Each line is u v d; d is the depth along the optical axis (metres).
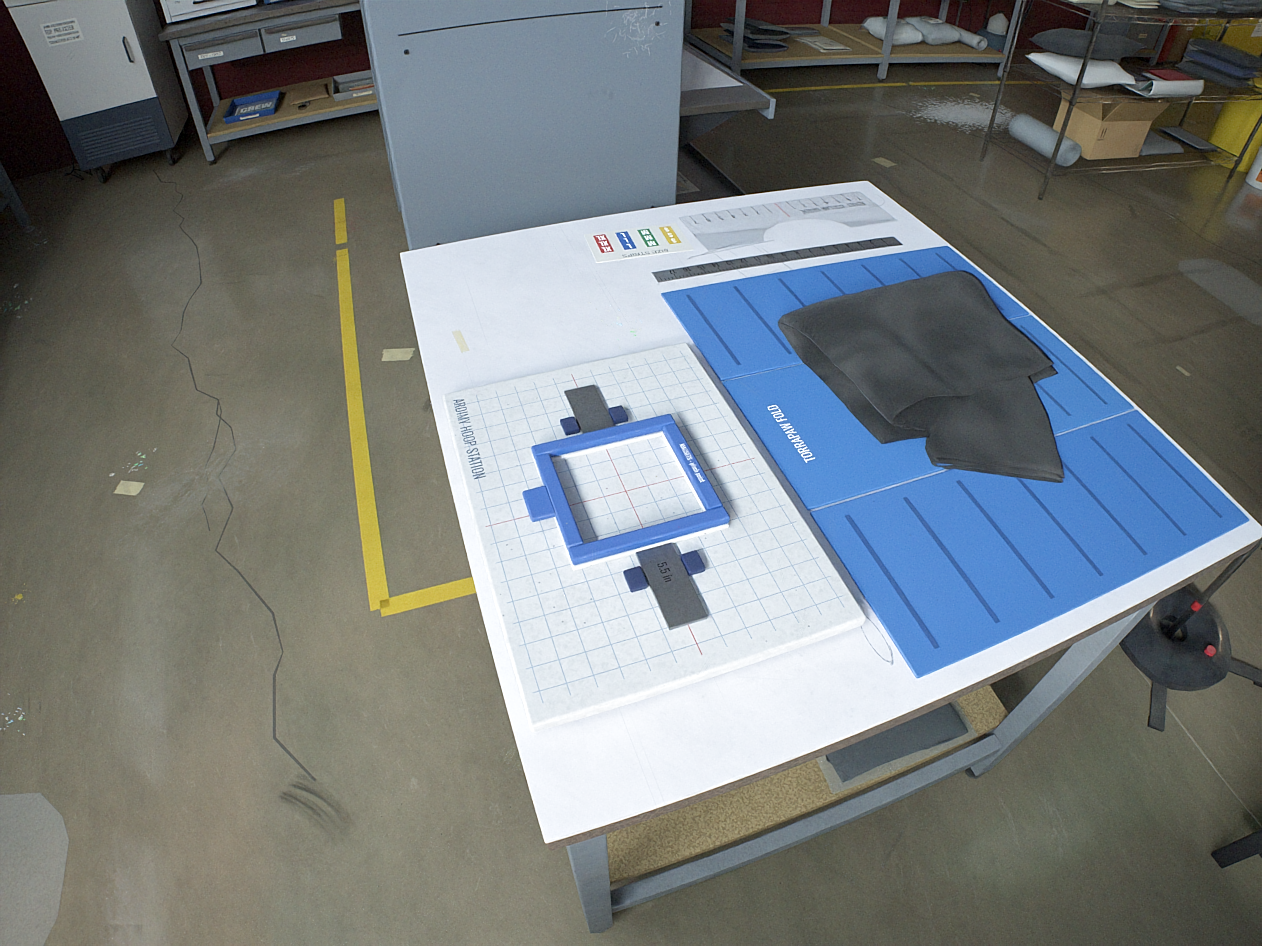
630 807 0.581
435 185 1.382
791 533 0.758
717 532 0.760
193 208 3.327
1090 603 0.710
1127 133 3.328
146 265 2.940
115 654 1.598
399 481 2.012
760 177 3.393
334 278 2.781
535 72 1.288
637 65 1.339
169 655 1.605
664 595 0.700
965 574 0.736
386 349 2.441
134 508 1.936
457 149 1.346
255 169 3.627
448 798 1.396
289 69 4.101
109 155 3.513
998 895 1.225
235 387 2.314
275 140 3.924
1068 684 1.075
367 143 3.795
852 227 1.276
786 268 1.171
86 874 1.225
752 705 0.646
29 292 2.842
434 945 1.191
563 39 1.260
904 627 0.694
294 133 3.985
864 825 1.346
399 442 2.122
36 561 1.789
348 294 2.693
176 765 1.412
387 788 1.406
